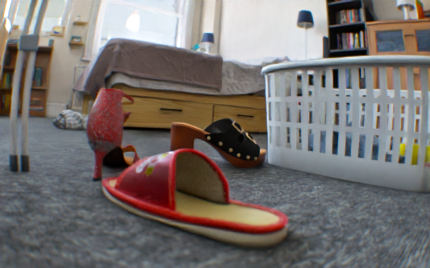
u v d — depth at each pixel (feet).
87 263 0.508
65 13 10.234
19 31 8.082
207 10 13.454
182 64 6.107
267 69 2.203
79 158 1.800
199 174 1.062
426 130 1.191
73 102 10.137
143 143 3.210
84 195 1.007
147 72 5.558
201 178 1.057
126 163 1.627
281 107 2.129
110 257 0.565
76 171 1.397
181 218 0.800
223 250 0.683
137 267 0.544
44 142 2.371
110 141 1.328
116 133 1.349
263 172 1.892
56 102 9.960
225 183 0.978
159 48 5.799
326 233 0.800
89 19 10.435
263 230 0.706
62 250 0.530
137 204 0.885
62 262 0.474
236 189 1.371
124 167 1.683
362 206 1.081
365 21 6.084
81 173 1.370
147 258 0.596
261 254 0.665
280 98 2.130
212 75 6.593
